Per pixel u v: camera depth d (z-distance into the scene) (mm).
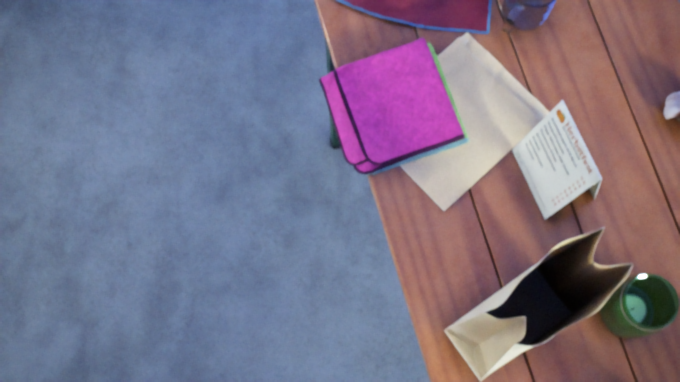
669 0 1237
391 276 1916
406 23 1226
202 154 1993
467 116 1193
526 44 1222
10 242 1945
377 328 1888
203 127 2009
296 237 1941
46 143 2003
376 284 1912
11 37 2072
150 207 1962
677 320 1122
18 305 1909
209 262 1929
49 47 2065
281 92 2029
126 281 1920
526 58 1217
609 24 1228
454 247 1149
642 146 1182
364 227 1945
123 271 1925
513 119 1190
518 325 861
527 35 1225
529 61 1215
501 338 937
